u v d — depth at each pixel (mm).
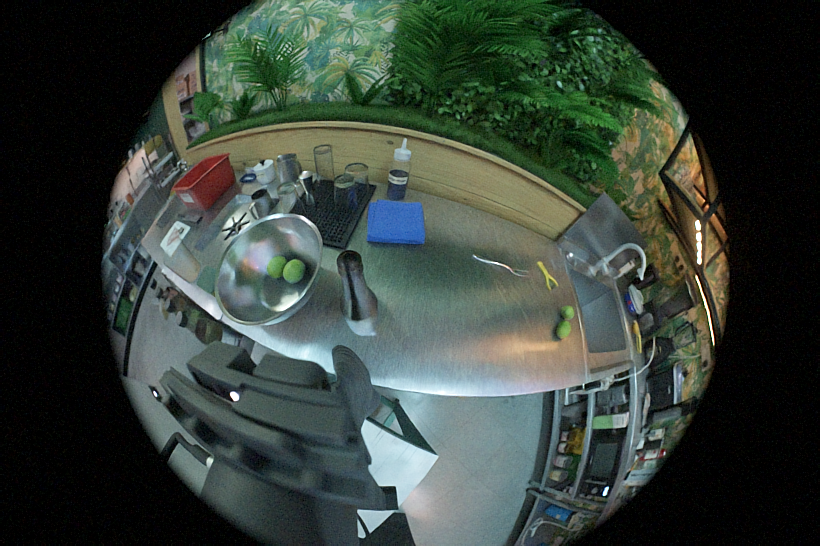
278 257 335
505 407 989
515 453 775
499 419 936
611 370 376
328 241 432
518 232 631
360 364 238
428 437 829
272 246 349
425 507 498
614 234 521
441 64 287
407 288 413
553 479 453
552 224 633
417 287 420
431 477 660
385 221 482
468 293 438
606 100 236
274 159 545
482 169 527
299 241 365
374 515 136
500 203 624
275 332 294
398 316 374
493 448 805
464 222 582
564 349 400
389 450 247
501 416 949
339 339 323
